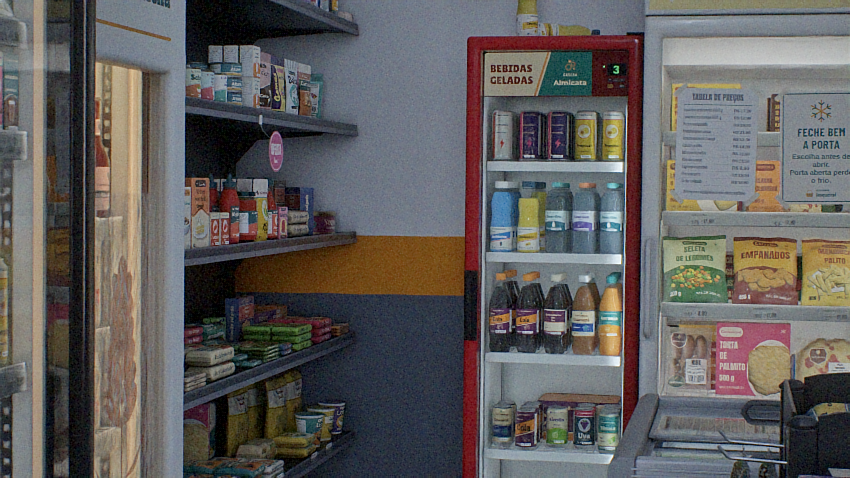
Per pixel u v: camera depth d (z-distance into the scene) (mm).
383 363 5211
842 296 4095
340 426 5177
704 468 2695
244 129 4959
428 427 5187
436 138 5151
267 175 5272
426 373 5183
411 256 5181
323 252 5241
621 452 2775
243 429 4738
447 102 5140
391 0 5168
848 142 3998
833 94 4002
